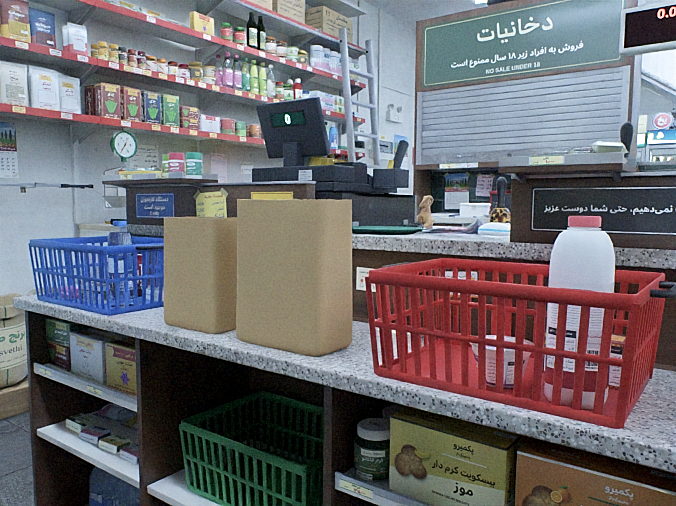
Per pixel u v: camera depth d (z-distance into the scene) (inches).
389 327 33.92
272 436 61.01
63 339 62.98
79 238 64.93
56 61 113.32
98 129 127.03
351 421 39.87
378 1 209.16
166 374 53.38
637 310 25.59
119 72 122.60
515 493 31.88
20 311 101.27
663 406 30.01
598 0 108.26
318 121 65.42
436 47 129.11
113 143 119.44
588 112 111.14
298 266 39.24
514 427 28.95
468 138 126.49
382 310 34.06
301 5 165.60
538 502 31.11
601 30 108.33
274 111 68.61
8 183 108.56
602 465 29.91
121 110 121.80
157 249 56.27
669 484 27.92
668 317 37.60
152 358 52.00
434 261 41.49
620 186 38.32
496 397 30.39
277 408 60.24
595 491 29.30
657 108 326.81
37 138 116.36
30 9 108.03
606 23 107.72
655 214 37.19
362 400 40.87
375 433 37.84
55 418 66.93
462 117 126.97
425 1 208.86
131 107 122.43
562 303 27.52
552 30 113.70
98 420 68.00
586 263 28.28
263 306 41.52
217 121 141.91
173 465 54.73
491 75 121.90
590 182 39.45
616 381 31.98
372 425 38.92
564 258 28.89
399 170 67.80
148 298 60.70
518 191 42.53
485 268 40.69
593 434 26.65
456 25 125.83
